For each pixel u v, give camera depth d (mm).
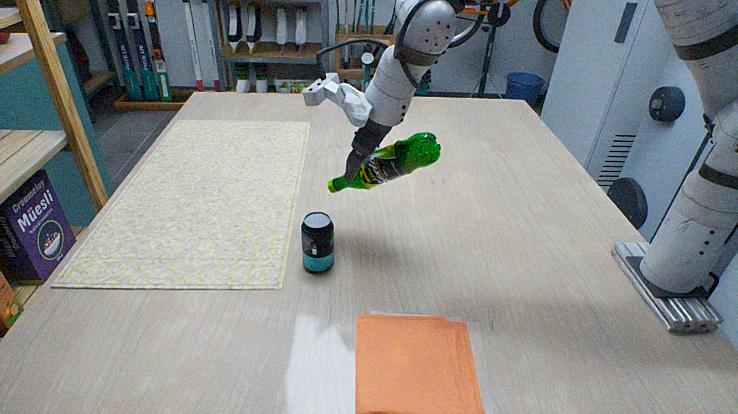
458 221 944
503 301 758
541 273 820
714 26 537
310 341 674
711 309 718
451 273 811
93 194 1272
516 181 1092
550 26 3319
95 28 3183
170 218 906
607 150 2091
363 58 2708
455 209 981
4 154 1074
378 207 975
